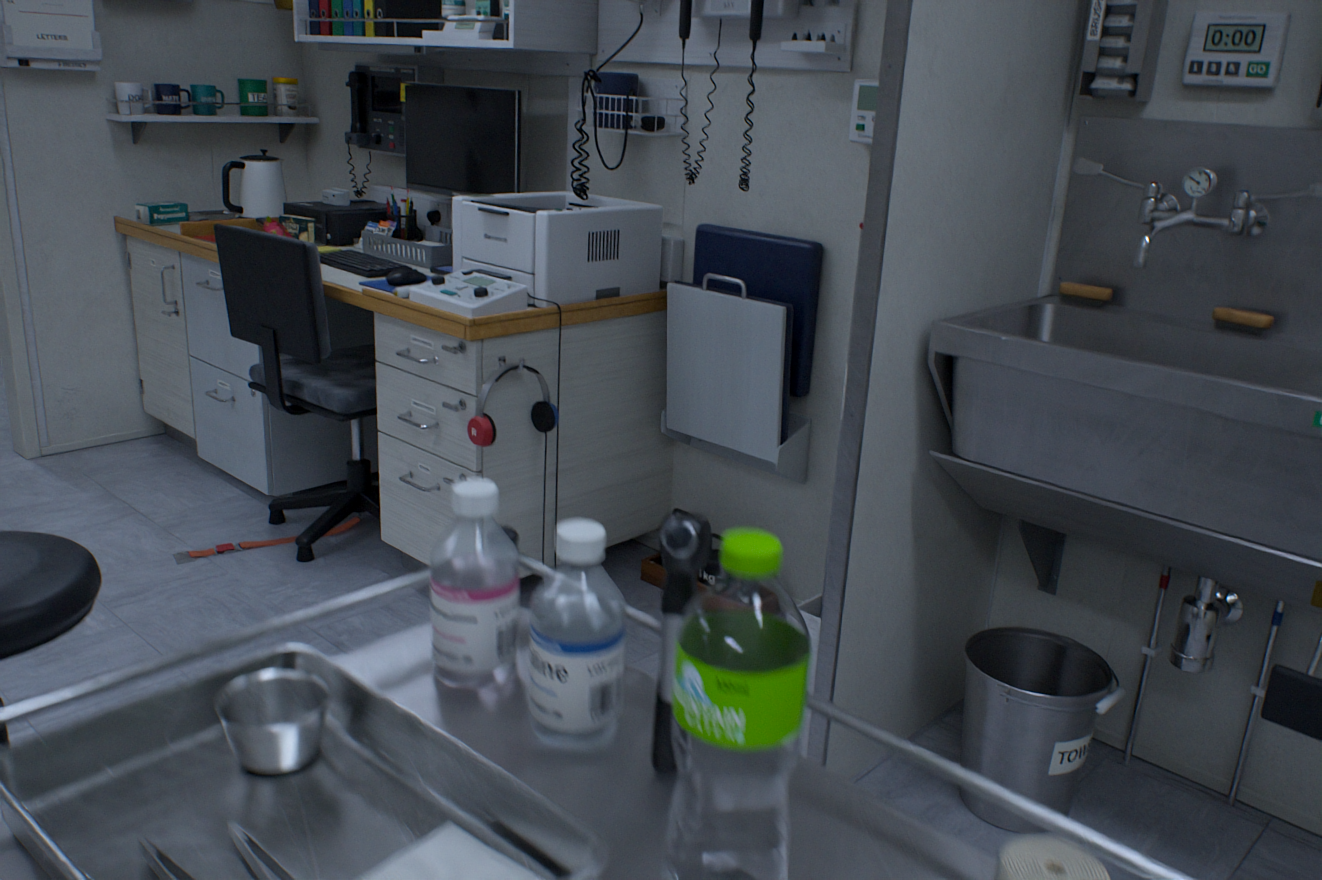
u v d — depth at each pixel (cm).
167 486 341.7
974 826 202.9
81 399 366.2
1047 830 201.9
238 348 322.4
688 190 280.6
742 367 262.7
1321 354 180.1
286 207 345.7
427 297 255.6
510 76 318.2
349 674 70.1
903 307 184.9
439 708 74.2
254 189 356.5
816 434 267.9
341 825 62.2
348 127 380.0
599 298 268.8
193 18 361.4
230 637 72.6
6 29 317.6
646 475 296.5
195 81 366.9
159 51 356.4
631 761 69.6
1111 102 205.7
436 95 315.0
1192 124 195.6
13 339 345.6
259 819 62.3
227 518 320.5
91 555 168.8
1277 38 182.7
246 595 275.3
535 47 277.8
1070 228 214.1
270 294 275.0
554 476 271.3
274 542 306.0
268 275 272.9
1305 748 204.5
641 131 275.2
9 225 336.7
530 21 274.7
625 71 287.3
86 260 356.4
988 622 245.1
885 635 210.6
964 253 195.3
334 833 61.5
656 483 300.4
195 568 288.3
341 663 79.1
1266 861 197.6
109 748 65.1
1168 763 222.4
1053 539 228.5
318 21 334.1
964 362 186.9
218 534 309.5
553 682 69.3
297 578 285.8
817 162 252.5
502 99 295.9
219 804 63.4
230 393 331.8
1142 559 218.6
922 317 190.3
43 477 343.7
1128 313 203.8
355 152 380.1
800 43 238.3
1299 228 187.4
